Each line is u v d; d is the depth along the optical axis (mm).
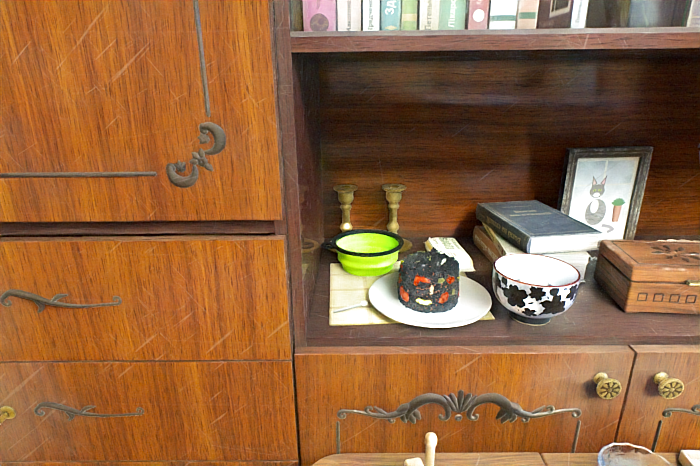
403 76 855
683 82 856
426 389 604
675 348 590
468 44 477
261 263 543
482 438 632
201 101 479
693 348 590
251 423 625
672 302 635
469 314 633
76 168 505
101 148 497
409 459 515
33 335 579
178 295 558
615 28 472
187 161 501
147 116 485
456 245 836
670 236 955
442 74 853
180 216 523
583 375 595
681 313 641
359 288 735
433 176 920
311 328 621
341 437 632
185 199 516
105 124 488
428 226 956
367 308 672
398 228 958
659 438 630
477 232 897
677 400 608
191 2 447
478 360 588
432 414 618
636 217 867
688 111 874
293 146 514
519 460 562
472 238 955
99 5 449
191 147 496
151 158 500
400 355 586
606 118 879
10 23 455
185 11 450
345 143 898
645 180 843
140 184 510
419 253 692
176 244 535
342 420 622
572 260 723
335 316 649
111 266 545
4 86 475
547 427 624
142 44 461
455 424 624
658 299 637
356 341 601
